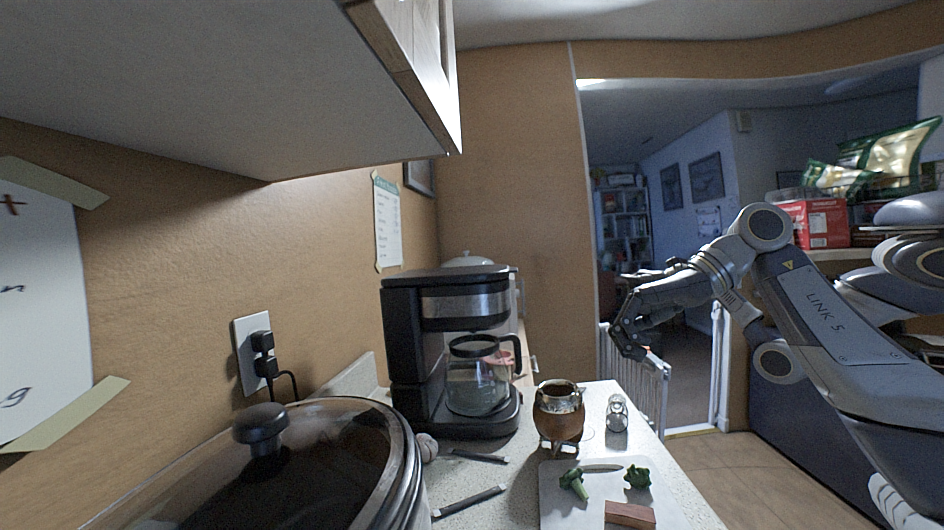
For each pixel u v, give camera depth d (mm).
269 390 382
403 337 509
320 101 224
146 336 249
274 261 453
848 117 2326
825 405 1065
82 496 219
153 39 130
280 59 160
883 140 1226
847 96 2267
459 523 320
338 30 146
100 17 120
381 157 398
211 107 197
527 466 422
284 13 125
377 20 144
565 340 1581
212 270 331
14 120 202
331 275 623
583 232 1574
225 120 221
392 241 983
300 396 472
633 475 334
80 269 212
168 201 278
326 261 608
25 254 196
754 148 2420
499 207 1619
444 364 658
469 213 1635
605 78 1558
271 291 439
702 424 1566
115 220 234
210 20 121
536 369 1095
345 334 654
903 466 221
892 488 244
